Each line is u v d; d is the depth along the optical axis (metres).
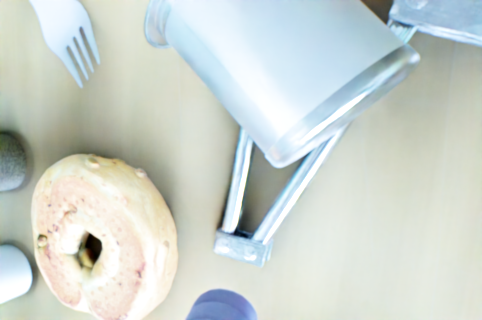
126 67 0.224
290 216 0.190
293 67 0.123
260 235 0.189
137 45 0.218
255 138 0.146
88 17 0.229
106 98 0.235
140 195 0.203
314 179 0.181
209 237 0.215
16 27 0.263
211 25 0.136
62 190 0.226
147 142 0.225
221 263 0.214
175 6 0.144
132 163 0.233
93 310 0.236
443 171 0.154
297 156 0.148
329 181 0.178
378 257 0.173
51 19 0.242
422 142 0.157
